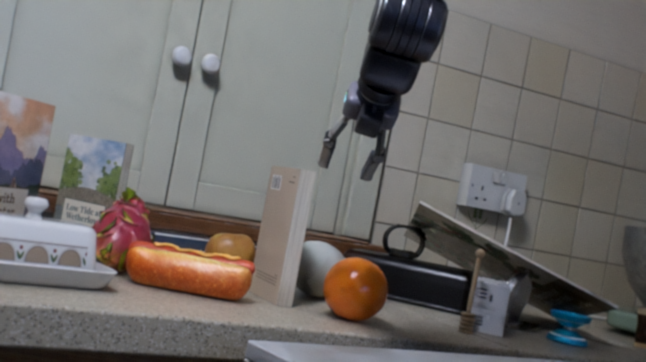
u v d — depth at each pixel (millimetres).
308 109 1591
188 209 1483
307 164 1598
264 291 1076
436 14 755
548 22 1843
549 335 1224
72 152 1241
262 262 1101
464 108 1742
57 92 1371
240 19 1513
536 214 1855
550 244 1880
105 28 1401
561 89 1863
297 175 1043
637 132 1982
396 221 1681
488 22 1765
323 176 1607
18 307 756
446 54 1711
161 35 1446
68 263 887
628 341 1411
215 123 1503
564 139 1878
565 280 1237
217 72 1490
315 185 1609
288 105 1570
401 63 793
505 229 1816
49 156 1365
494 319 1145
